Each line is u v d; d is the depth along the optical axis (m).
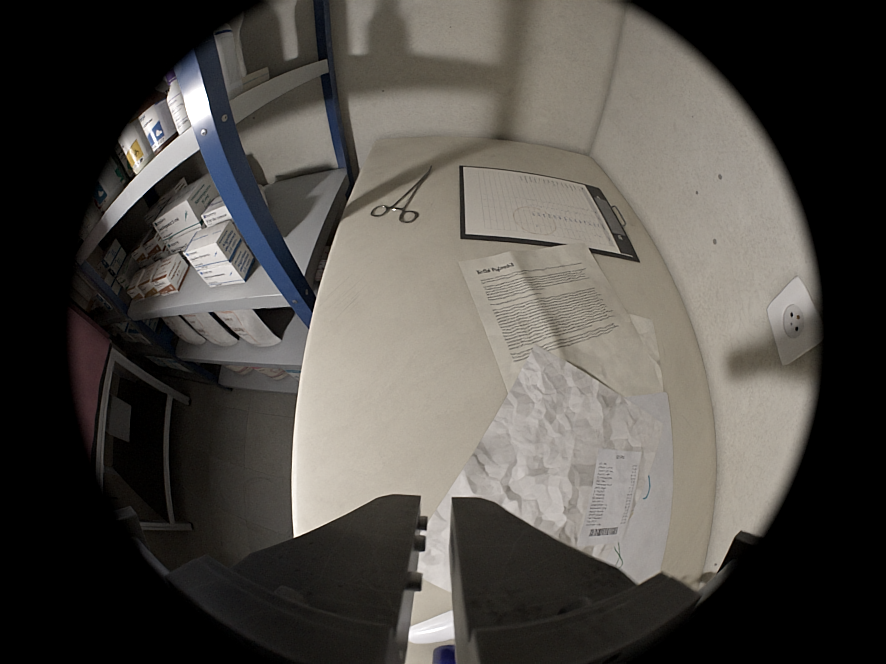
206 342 0.767
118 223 0.399
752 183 0.113
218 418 1.054
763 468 0.100
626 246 0.394
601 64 0.306
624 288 0.354
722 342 0.251
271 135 0.490
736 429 0.189
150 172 0.126
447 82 0.439
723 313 0.247
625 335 0.315
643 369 0.292
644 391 0.278
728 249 0.216
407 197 0.431
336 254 0.368
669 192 0.332
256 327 0.664
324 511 0.216
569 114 0.486
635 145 0.384
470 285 0.343
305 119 0.479
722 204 0.201
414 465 0.245
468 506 0.079
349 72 0.381
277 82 0.205
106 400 0.337
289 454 1.021
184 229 0.403
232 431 1.034
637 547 0.181
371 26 0.260
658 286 0.362
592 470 0.237
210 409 1.070
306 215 0.537
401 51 0.347
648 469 0.230
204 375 0.919
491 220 0.399
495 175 0.468
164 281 0.392
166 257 0.454
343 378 0.284
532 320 0.319
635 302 0.343
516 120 0.531
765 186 0.088
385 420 0.265
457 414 0.270
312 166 0.623
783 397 0.097
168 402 0.853
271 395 1.145
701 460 0.223
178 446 0.919
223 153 0.173
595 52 0.275
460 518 0.069
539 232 0.391
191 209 0.362
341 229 0.393
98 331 0.333
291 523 0.862
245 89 0.242
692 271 0.317
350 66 0.364
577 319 0.324
